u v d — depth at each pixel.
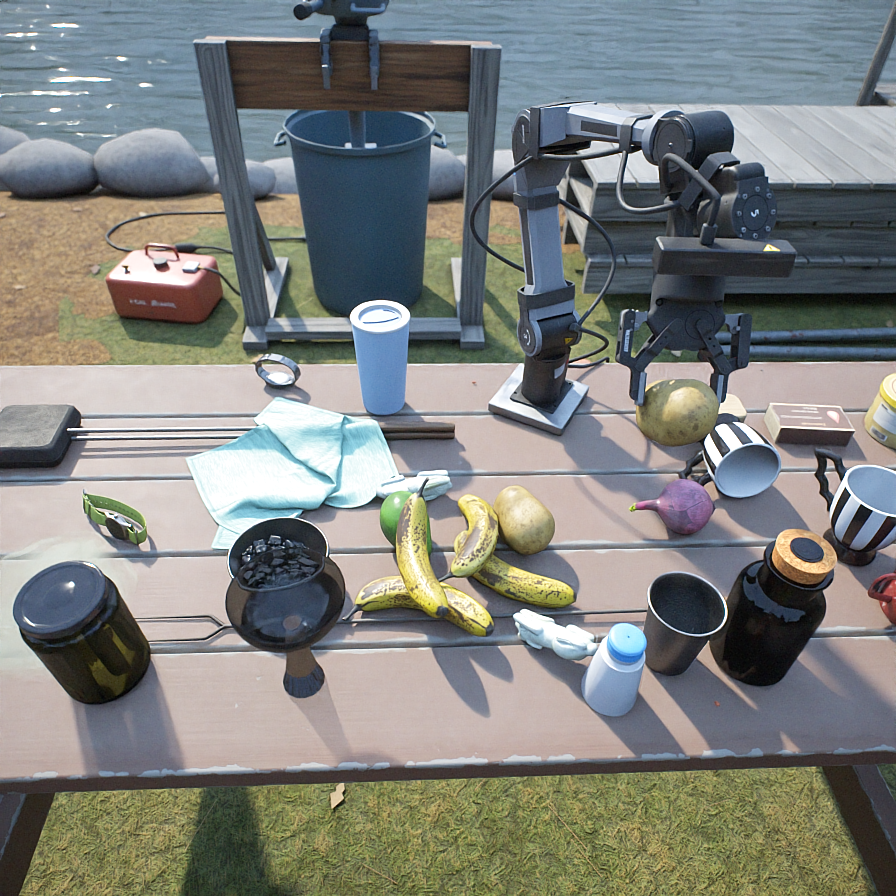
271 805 1.390
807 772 1.466
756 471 1.028
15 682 0.779
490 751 0.735
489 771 0.737
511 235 3.340
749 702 0.784
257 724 0.750
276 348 2.581
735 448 0.964
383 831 1.359
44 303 2.775
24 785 0.710
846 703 0.786
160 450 1.068
